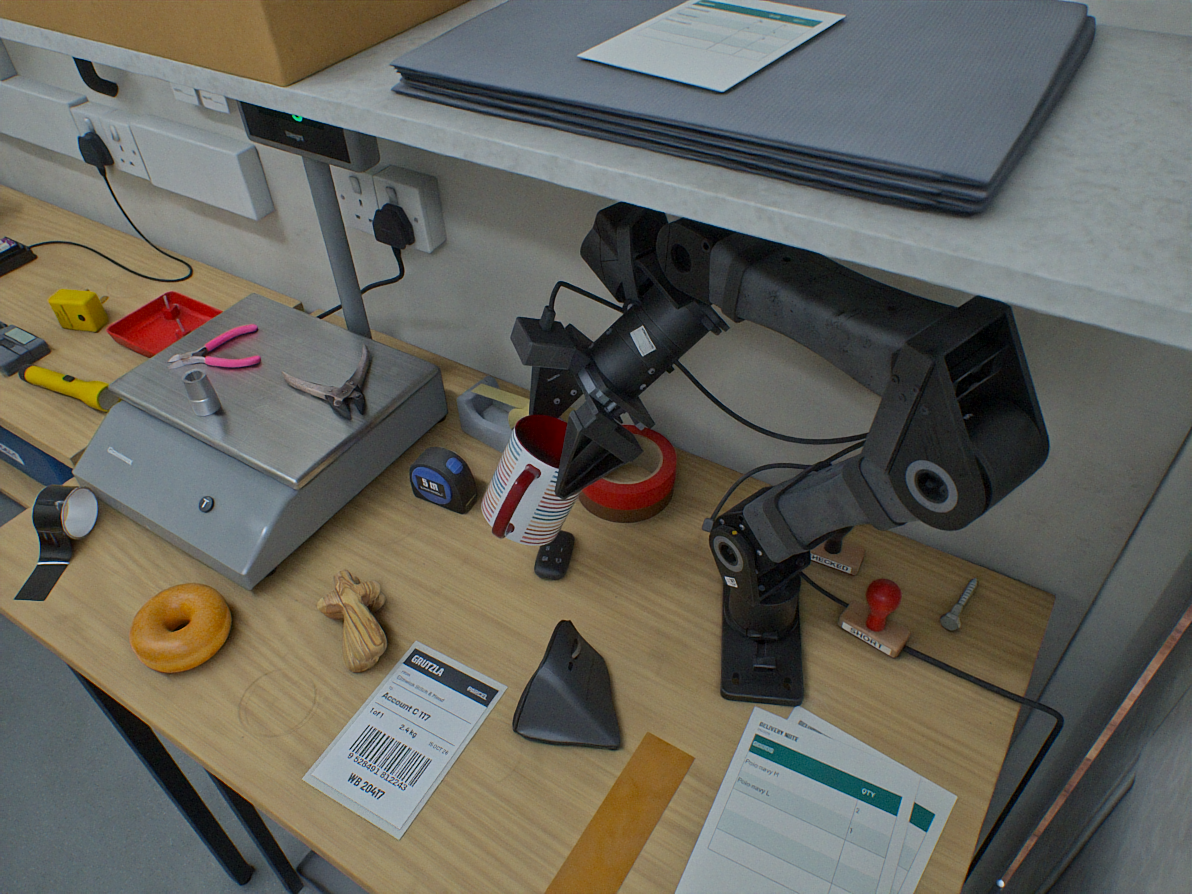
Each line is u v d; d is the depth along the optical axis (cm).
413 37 65.5
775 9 59.4
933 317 55.7
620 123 50.5
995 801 114.9
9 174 170.6
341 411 97.7
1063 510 85.3
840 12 59.3
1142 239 40.6
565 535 96.4
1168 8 58.3
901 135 45.0
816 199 44.8
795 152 45.4
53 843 167.4
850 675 83.6
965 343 56.0
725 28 57.2
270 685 85.9
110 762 179.0
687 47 55.0
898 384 54.4
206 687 86.0
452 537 98.7
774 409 98.1
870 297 59.0
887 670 83.8
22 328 133.5
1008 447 55.0
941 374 51.9
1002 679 82.6
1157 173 45.0
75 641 90.8
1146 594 83.9
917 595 90.0
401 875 72.1
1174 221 41.6
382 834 74.7
